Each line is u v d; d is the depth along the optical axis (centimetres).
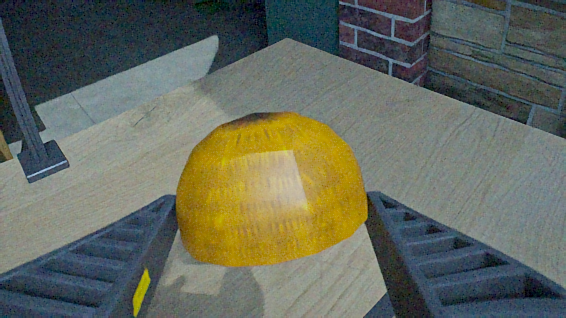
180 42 292.4
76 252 8.3
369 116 54.2
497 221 33.1
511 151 41.9
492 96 116.5
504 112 113.7
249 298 30.6
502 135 45.0
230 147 10.5
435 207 37.2
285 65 70.1
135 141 54.1
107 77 253.2
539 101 102.8
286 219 9.1
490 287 6.2
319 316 28.0
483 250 7.2
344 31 147.1
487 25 113.3
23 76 261.2
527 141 42.6
